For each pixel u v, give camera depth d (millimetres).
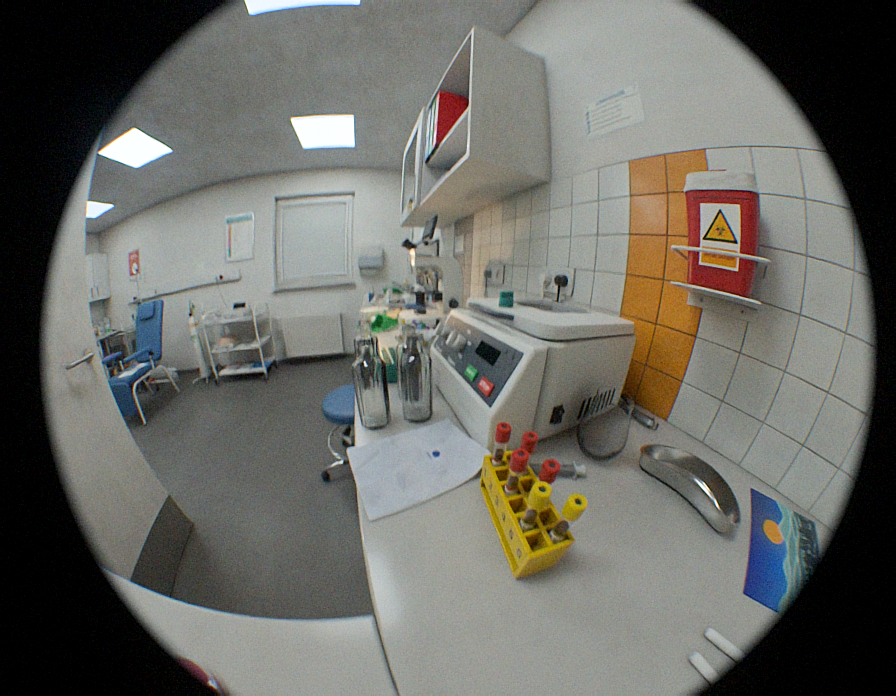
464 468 301
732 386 242
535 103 495
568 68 367
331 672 51
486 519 226
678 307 346
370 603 549
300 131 1227
